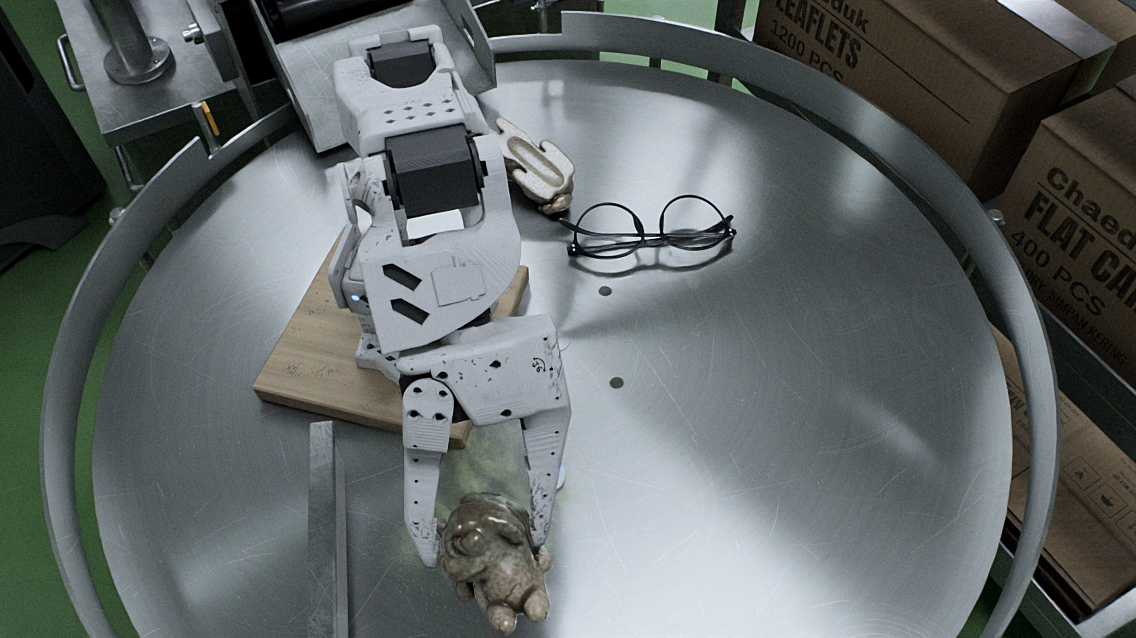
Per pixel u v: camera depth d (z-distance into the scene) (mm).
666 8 1890
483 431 609
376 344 613
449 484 586
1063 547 963
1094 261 756
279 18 802
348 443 603
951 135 847
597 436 607
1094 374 777
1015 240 827
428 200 337
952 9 839
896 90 886
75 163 1468
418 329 340
